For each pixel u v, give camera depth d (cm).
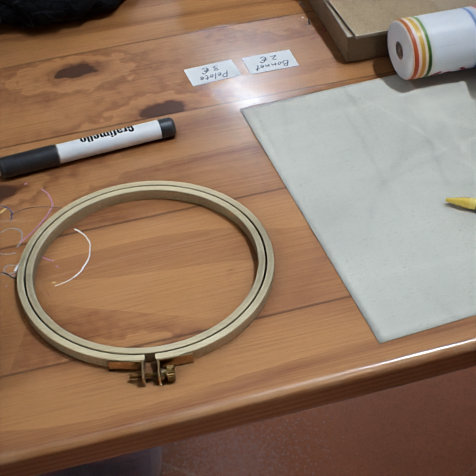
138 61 78.0
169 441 54.1
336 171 67.1
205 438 139.7
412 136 69.6
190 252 62.0
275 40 79.5
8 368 55.8
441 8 77.1
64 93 75.2
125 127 69.5
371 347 55.9
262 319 57.8
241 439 139.3
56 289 60.2
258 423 141.2
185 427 53.5
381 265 60.5
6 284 60.6
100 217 64.8
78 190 66.8
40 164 67.7
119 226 64.0
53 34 81.6
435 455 135.9
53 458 52.3
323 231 62.9
